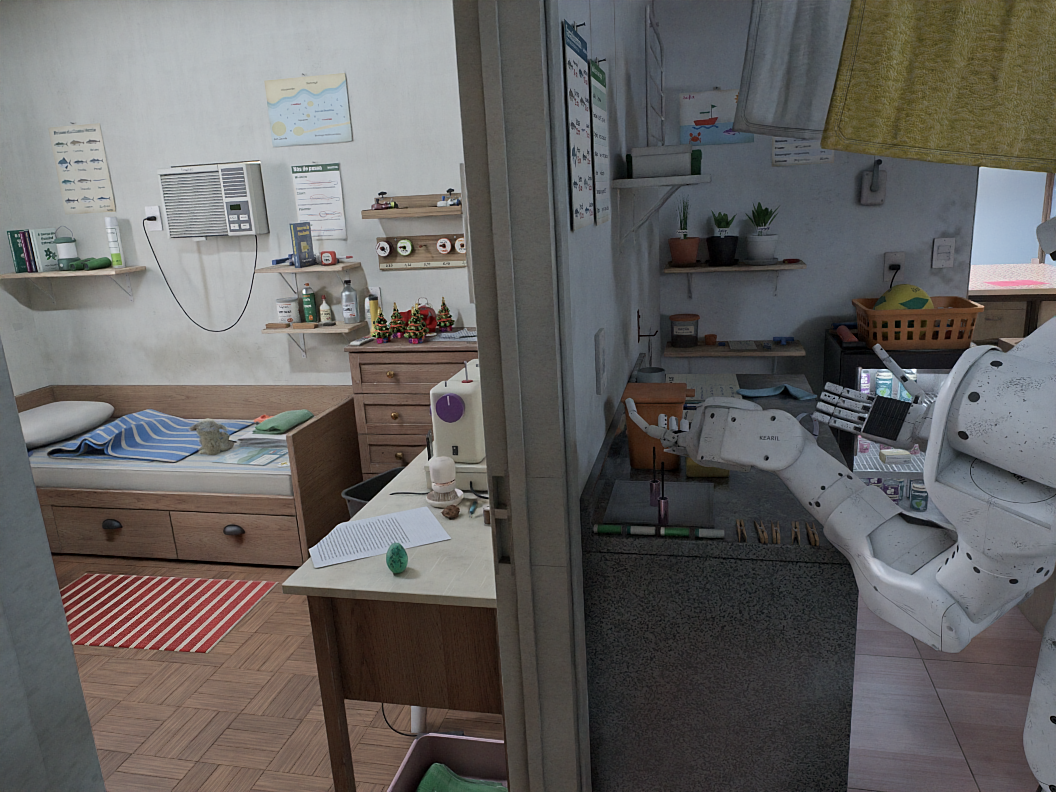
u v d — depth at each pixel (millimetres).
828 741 1366
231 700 2439
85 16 3677
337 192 3627
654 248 3104
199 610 2986
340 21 3426
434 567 1607
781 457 1021
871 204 3157
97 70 3736
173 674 2593
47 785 257
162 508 3337
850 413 1376
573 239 1282
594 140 1460
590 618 1405
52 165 3923
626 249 2082
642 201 2558
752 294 3349
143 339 4075
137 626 2896
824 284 3275
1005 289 4641
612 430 1711
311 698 2426
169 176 3675
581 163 1313
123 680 2575
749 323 3384
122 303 4045
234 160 3704
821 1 1695
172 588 3171
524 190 1097
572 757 1330
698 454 1122
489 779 2045
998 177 5627
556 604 1259
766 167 3206
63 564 3455
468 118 1088
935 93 1352
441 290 3649
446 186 3515
